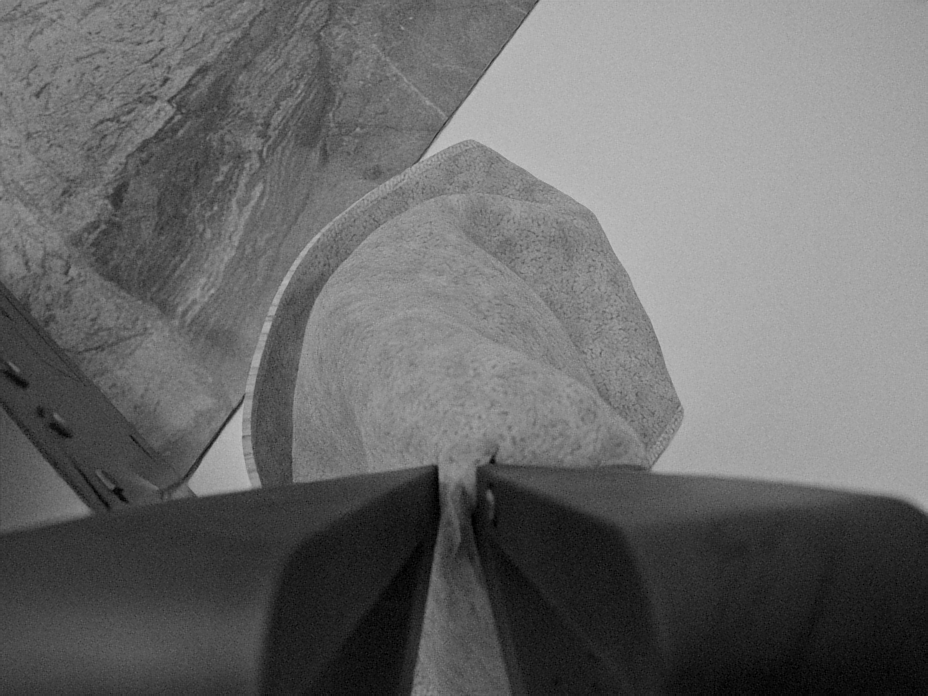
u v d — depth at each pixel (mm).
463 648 116
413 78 241
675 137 244
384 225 181
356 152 225
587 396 109
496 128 238
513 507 68
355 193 219
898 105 263
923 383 213
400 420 112
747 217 233
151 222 208
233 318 198
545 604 78
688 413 202
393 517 65
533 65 252
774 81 261
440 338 119
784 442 201
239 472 183
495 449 102
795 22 277
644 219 228
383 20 251
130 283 199
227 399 188
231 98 230
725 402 204
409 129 231
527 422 103
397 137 229
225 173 217
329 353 140
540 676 68
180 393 187
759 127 250
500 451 103
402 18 252
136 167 215
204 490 180
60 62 230
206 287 201
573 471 74
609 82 252
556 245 199
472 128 237
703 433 200
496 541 81
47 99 223
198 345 193
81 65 230
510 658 75
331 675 69
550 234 198
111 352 190
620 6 270
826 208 238
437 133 233
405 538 73
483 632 102
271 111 229
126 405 185
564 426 104
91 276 199
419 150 228
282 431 180
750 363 210
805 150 248
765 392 207
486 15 257
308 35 245
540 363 113
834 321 220
